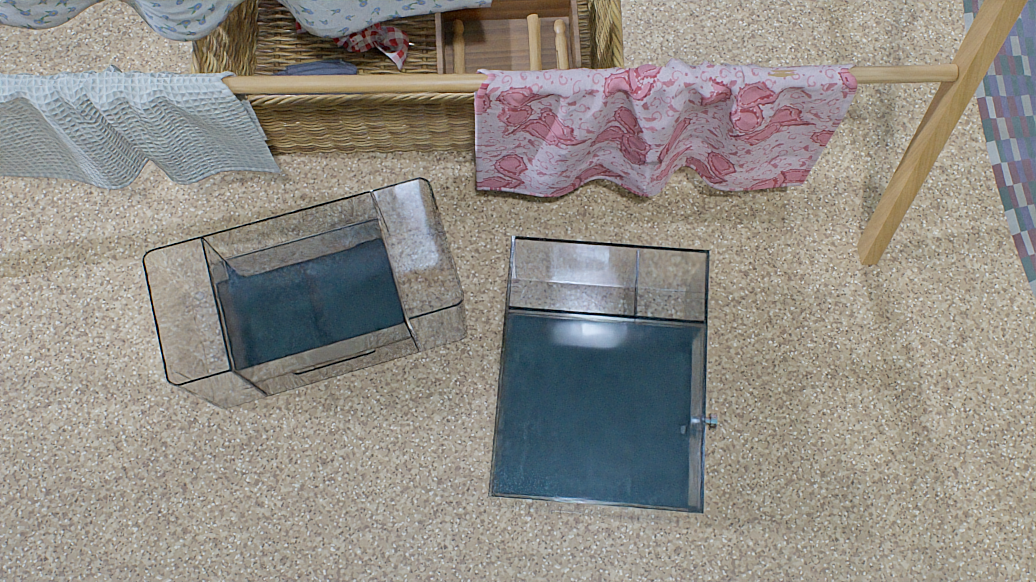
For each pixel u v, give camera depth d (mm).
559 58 1213
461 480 1089
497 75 891
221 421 1108
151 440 1101
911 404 1116
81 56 1242
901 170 1034
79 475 1090
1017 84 1231
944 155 1207
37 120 943
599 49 1168
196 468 1092
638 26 1258
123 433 1103
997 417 1112
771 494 1086
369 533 1072
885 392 1120
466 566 1062
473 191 1191
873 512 1081
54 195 1187
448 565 1063
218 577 1059
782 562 1065
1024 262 1164
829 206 1186
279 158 1202
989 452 1101
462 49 1217
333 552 1066
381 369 1125
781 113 951
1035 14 1260
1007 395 1120
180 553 1066
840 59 1245
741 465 1095
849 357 1132
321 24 963
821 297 1153
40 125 952
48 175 1043
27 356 1129
